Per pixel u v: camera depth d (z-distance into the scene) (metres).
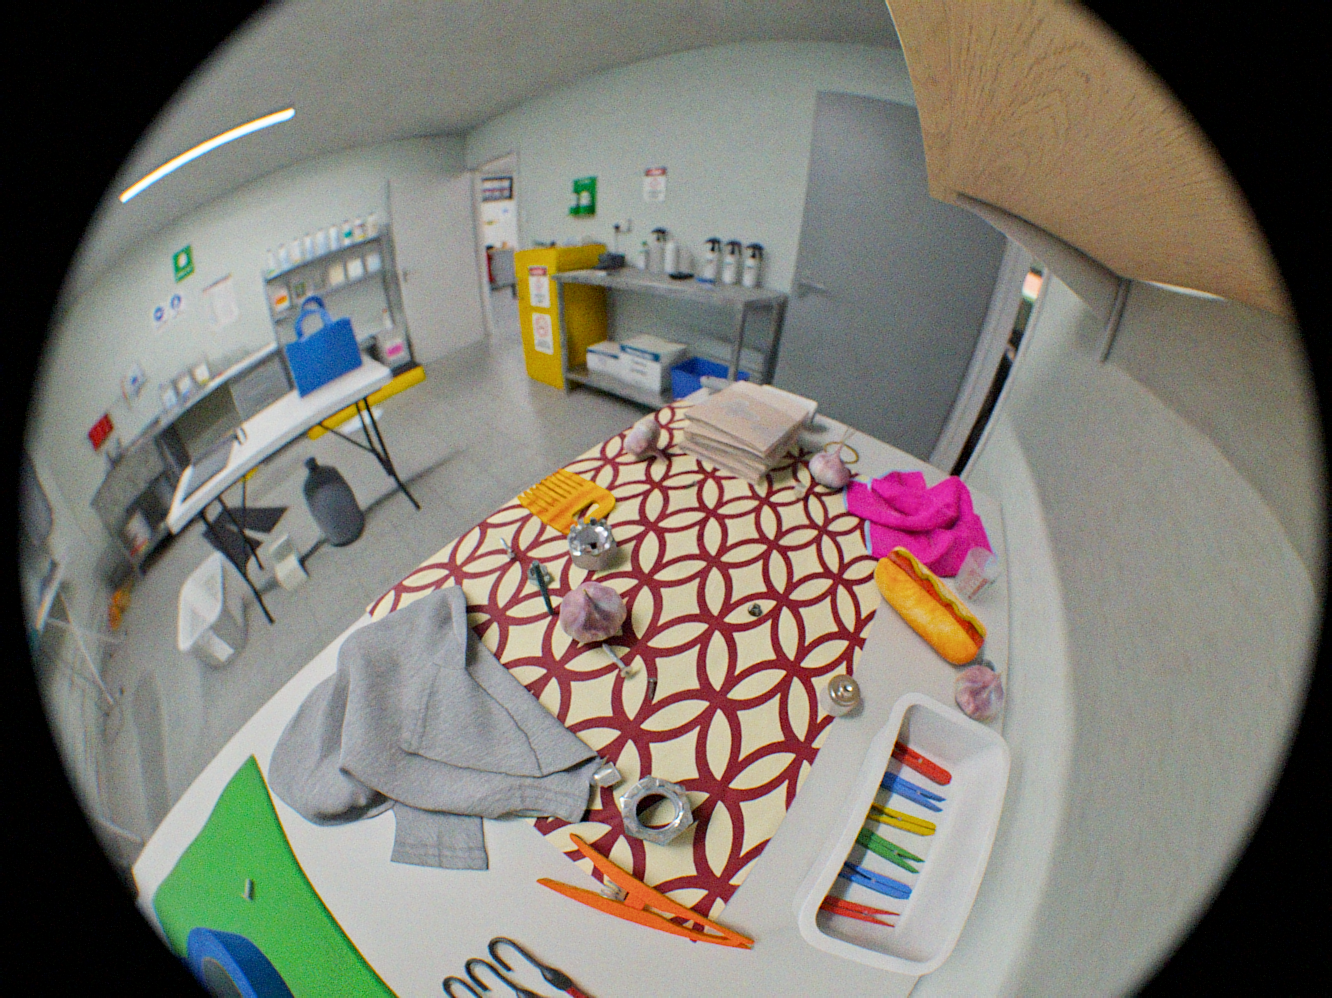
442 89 1.071
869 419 1.744
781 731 0.275
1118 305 0.184
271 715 0.205
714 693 0.299
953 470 2.180
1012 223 0.238
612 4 0.565
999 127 0.084
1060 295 0.378
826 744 0.266
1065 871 0.075
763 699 0.296
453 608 0.310
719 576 0.391
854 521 0.466
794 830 0.216
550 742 0.246
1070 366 0.340
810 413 0.597
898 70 0.673
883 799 0.224
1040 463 0.406
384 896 0.133
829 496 0.500
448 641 0.305
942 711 0.225
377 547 1.503
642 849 0.204
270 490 1.747
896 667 0.317
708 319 2.220
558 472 0.498
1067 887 0.063
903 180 0.971
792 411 0.539
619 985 0.123
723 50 0.983
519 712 0.258
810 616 0.359
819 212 1.274
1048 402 0.413
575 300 2.330
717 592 0.376
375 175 1.752
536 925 0.151
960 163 0.175
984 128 0.096
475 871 0.173
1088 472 0.262
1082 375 0.300
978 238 0.937
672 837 0.189
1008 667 0.308
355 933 0.096
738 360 1.740
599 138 1.725
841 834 0.171
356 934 0.096
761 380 2.186
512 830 0.203
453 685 0.261
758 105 1.181
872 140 0.916
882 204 1.097
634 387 2.338
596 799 0.229
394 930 0.114
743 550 0.419
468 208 2.682
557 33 0.769
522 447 2.143
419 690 0.254
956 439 1.539
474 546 0.397
